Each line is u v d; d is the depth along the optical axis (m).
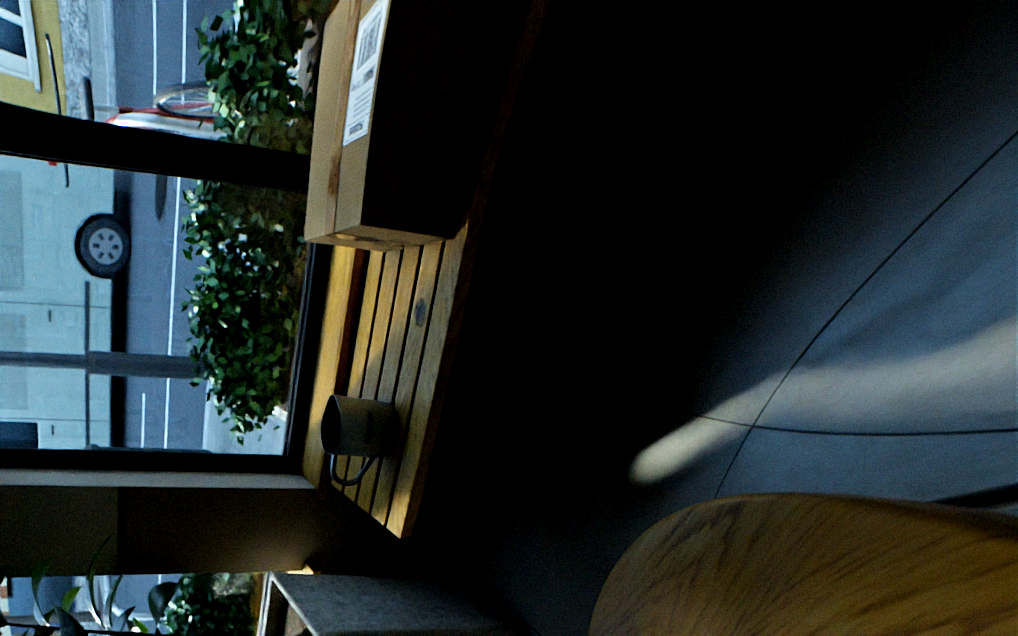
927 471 0.994
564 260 1.526
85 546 1.757
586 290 1.470
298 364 1.822
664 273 1.294
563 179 1.360
